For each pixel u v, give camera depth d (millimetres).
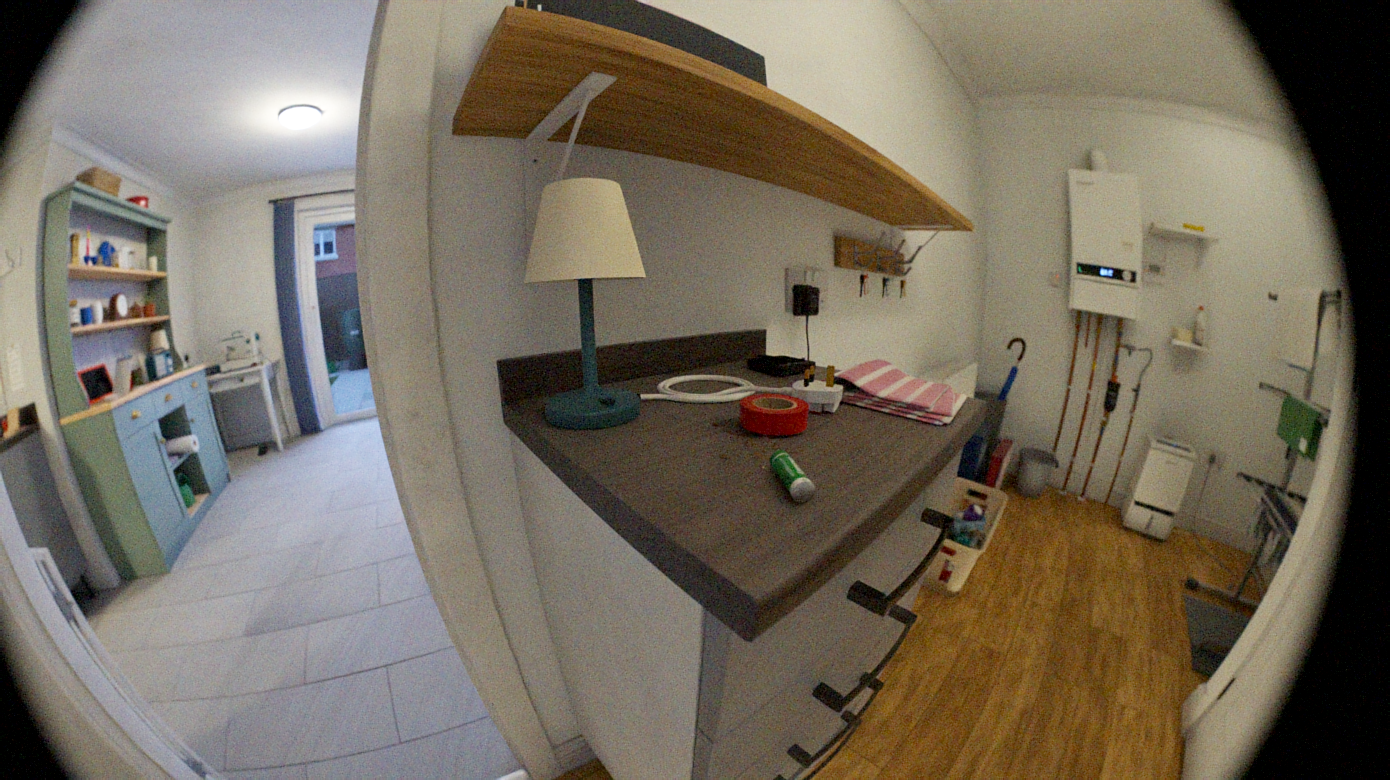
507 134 385
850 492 234
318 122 1592
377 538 1545
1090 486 1433
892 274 968
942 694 749
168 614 708
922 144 1050
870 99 814
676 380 521
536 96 302
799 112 357
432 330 390
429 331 388
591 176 469
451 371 428
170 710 373
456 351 427
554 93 300
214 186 1712
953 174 1288
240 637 797
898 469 258
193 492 1448
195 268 1931
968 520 1316
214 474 1643
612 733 441
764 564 176
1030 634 827
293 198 2324
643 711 313
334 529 1566
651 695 286
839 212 796
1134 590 757
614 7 247
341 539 1497
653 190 525
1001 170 1576
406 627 1071
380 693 798
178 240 1608
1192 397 856
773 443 315
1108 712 419
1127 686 446
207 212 1874
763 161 523
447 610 460
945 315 1388
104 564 597
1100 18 412
